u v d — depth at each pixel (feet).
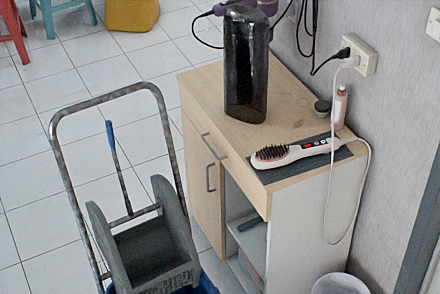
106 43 11.951
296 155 5.789
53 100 10.661
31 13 12.535
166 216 6.208
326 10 5.998
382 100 5.641
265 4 6.194
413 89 5.187
